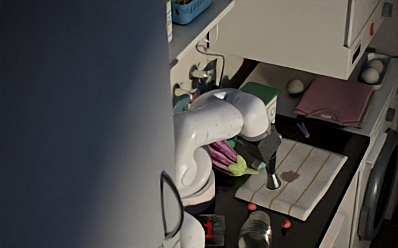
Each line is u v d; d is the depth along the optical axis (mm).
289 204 2050
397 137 2762
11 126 666
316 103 2539
